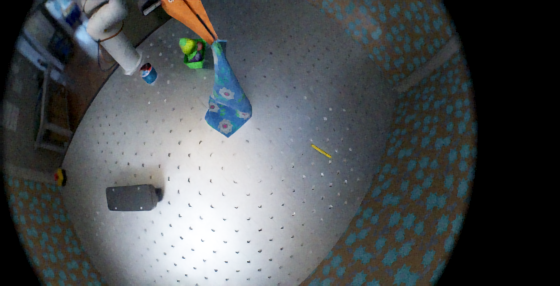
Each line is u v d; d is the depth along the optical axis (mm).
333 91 506
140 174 439
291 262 381
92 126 477
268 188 436
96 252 350
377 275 150
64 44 1331
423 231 95
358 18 464
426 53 204
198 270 375
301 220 413
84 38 1823
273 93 498
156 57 537
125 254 369
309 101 494
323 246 389
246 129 472
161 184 434
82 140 461
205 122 476
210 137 467
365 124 480
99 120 480
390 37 370
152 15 1174
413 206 173
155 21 1265
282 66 523
